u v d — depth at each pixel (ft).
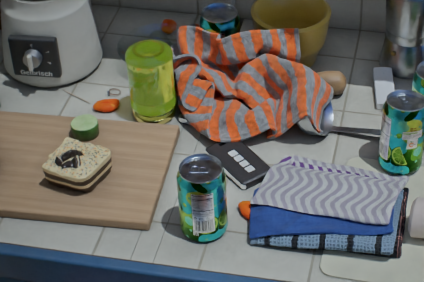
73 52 5.457
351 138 5.213
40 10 5.282
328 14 5.546
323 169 4.992
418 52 5.530
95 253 4.566
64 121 5.218
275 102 5.344
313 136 5.224
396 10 5.385
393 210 4.654
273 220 4.629
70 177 4.695
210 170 4.472
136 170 4.922
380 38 5.933
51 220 4.710
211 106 5.216
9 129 5.164
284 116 5.158
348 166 5.018
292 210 4.680
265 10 5.711
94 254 4.561
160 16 6.108
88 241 4.625
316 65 5.717
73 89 5.531
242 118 5.131
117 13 6.133
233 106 5.232
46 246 4.597
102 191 4.803
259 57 5.357
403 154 4.872
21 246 4.593
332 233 4.545
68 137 5.116
